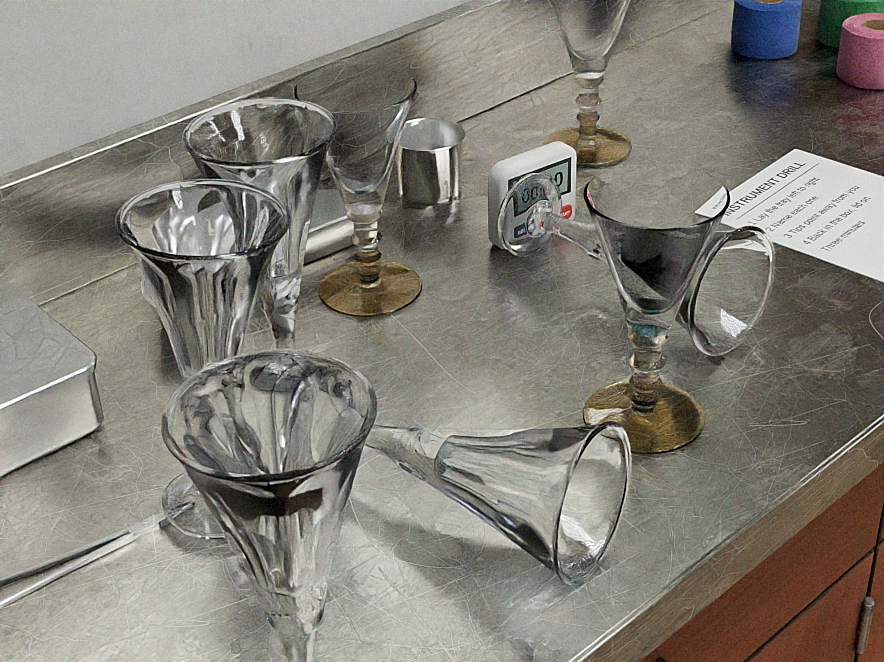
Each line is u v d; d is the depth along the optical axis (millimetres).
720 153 1167
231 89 1077
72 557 775
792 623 975
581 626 720
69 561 775
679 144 1184
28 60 947
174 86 1038
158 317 952
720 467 824
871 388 884
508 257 1036
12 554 781
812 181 1118
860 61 1254
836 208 1079
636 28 1360
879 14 1282
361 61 1125
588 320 961
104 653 716
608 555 764
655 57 1344
